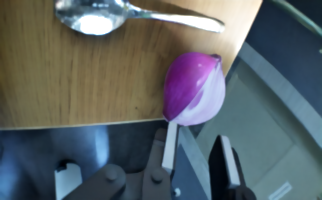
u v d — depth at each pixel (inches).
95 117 7.42
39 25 4.12
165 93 6.52
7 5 3.25
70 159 52.27
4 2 3.15
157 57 6.97
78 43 5.12
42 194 57.68
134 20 5.56
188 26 6.67
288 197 32.90
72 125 7.12
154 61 7.03
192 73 5.68
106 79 6.50
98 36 5.32
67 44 4.95
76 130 45.89
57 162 49.78
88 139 50.41
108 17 4.89
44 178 52.12
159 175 2.58
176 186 73.14
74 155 51.97
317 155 27.59
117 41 5.76
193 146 64.42
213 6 6.54
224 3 6.66
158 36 6.38
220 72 6.63
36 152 43.25
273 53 35.25
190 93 5.63
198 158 60.93
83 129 46.94
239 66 47.73
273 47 35.13
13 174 43.46
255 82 43.07
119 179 2.40
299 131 31.95
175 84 5.97
